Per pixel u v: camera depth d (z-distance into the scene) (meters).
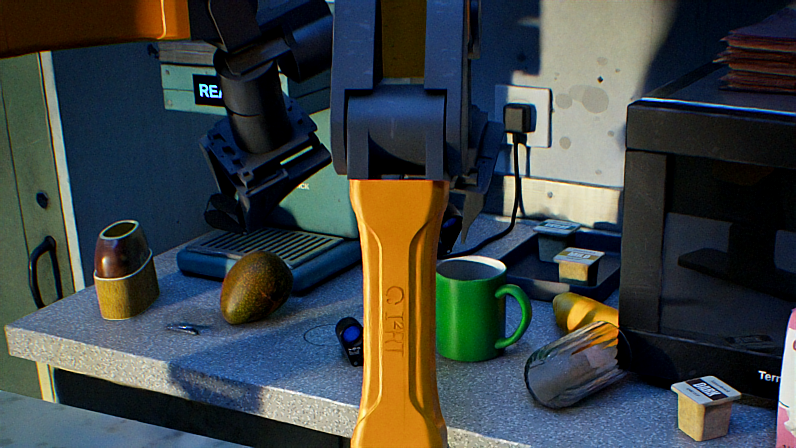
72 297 1.541
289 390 1.285
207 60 1.448
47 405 1.327
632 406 1.239
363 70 0.831
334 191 1.588
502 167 1.785
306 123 1.225
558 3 1.640
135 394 1.459
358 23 0.832
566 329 1.385
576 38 1.649
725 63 1.206
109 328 1.445
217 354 1.371
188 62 1.462
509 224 1.777
